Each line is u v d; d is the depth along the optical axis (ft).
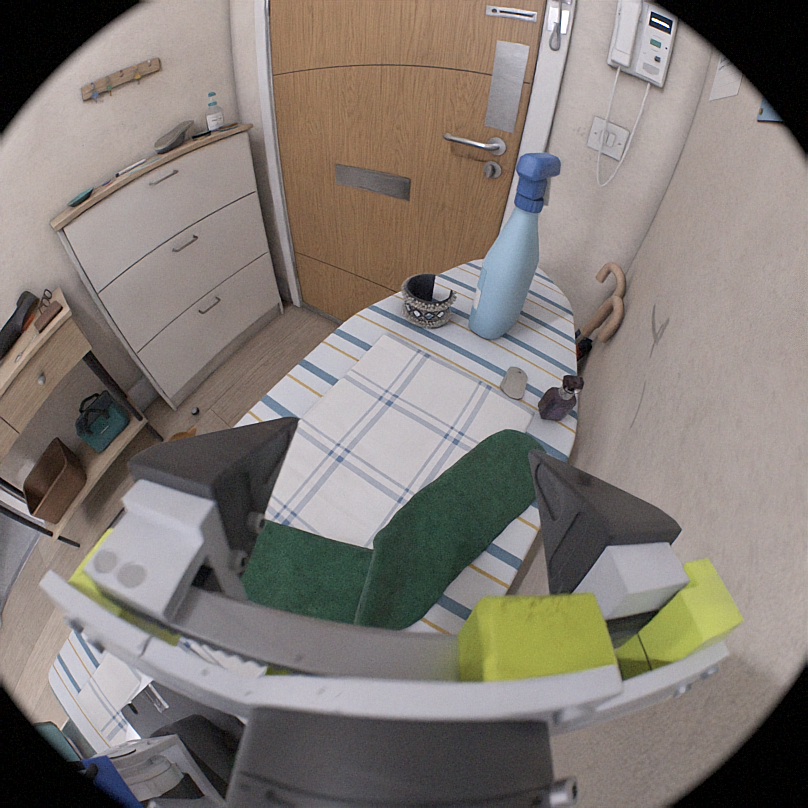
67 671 0.538
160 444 0.237
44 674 1.672
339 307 5.123
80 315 2.742
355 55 1.862
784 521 0.201
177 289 3.421
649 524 0.206
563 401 1.167
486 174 2.294
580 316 2.884
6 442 1.642
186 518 0.183
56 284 2.219
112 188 1.894
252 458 0.264
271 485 0.318
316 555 0.950
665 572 0.174
